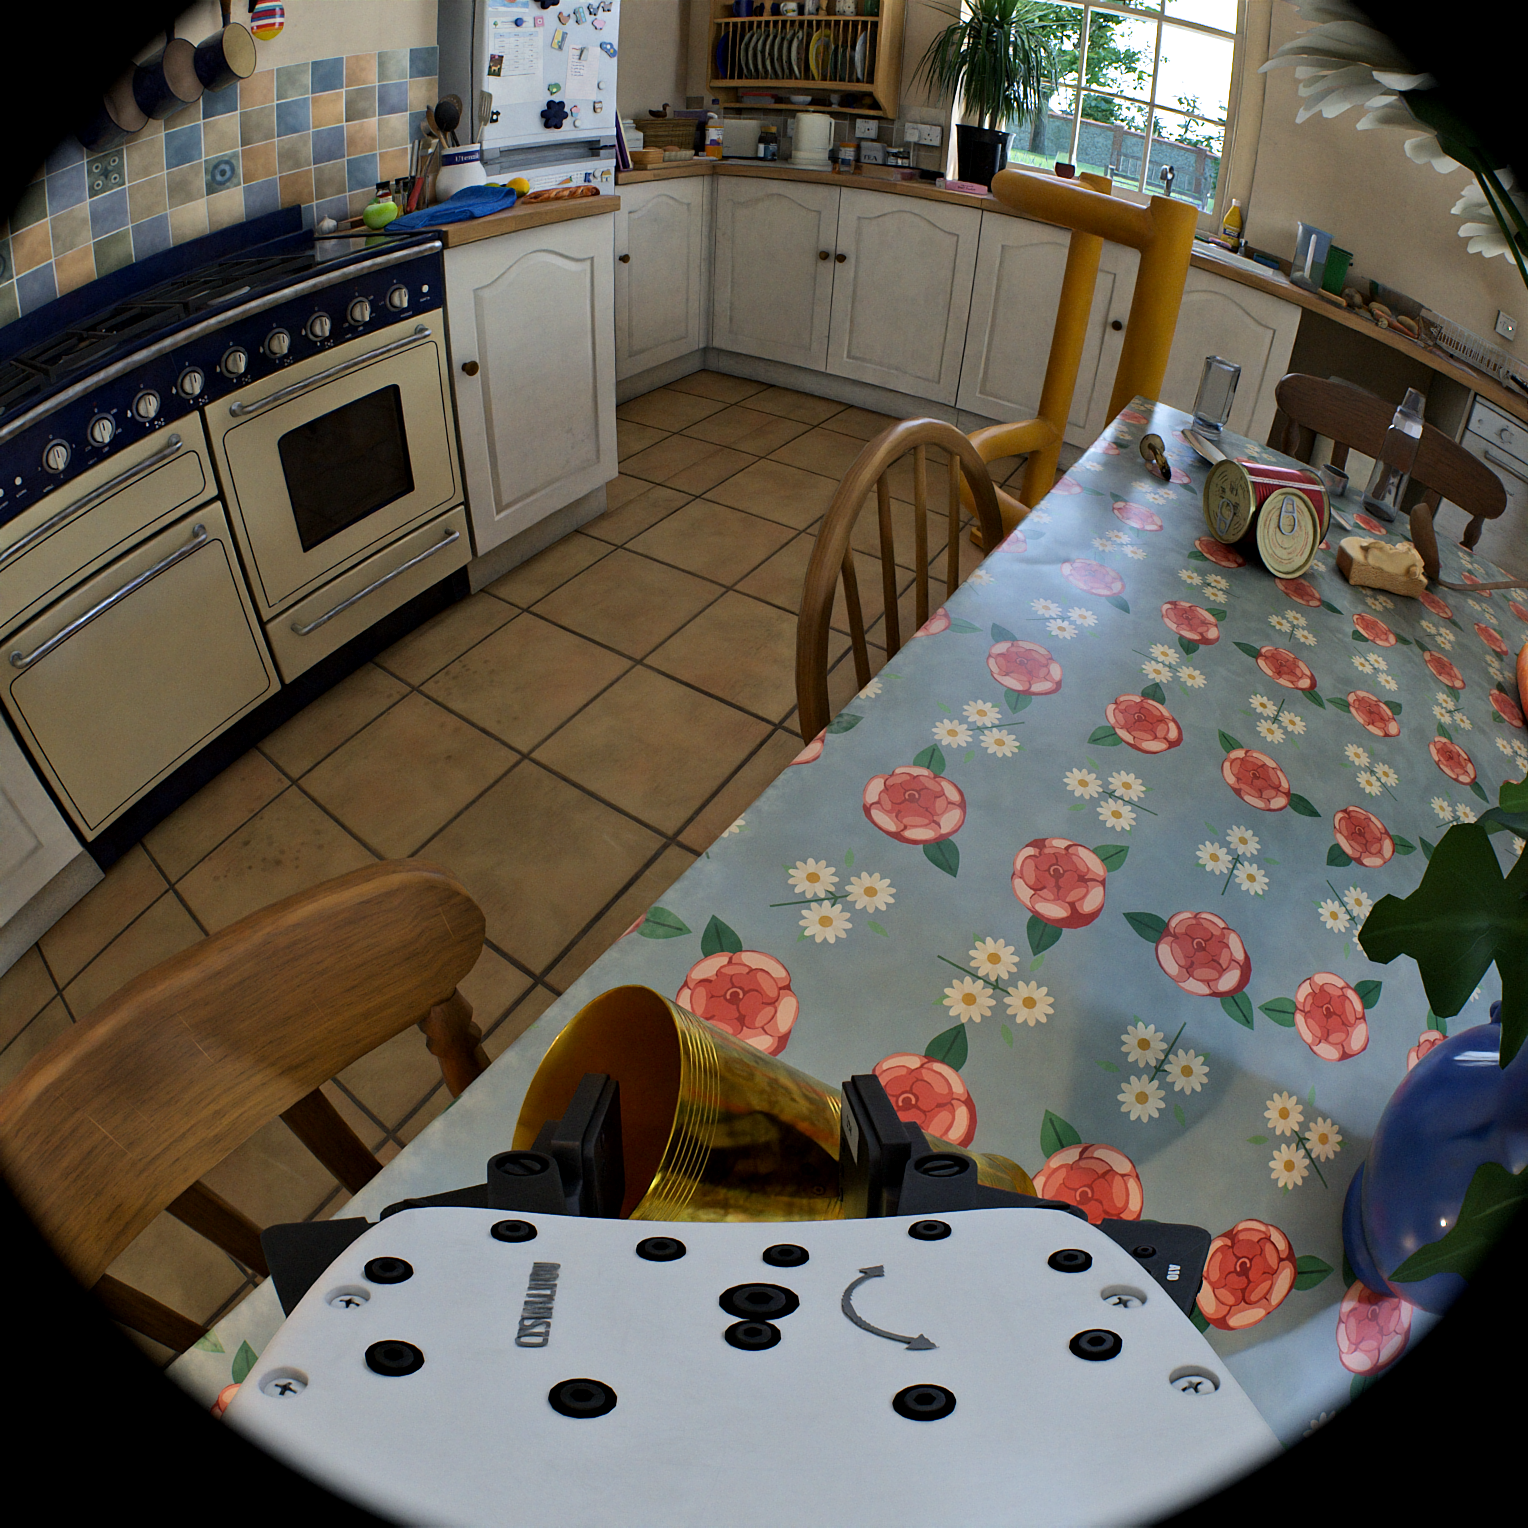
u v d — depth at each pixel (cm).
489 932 121.9
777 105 270.7
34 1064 19.8
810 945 38.4
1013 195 120.7
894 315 261.1
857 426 280.3
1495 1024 23.1
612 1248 8.0
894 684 53.4
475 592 191.3
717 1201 13.9
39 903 102.1
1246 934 38.8
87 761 104.4
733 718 162.8
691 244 270.9
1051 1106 31.9
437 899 33.7
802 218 255.1
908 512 232.2
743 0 237.5
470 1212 8.6
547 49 169.1
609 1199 13.5
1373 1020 33.8
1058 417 190.5
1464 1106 19.7
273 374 113.8
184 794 133.1
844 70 243.3
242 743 144.0
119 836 119.7
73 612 94.4
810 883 41.2
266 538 127.1
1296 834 44.4
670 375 305.0
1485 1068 20.3
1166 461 84.1
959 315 248.8
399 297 127.9
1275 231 212.3
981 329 247.7
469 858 132.6
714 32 251.6
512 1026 109.9
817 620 64.8
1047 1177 29.3
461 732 155.4
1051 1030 35.0
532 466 184.0
